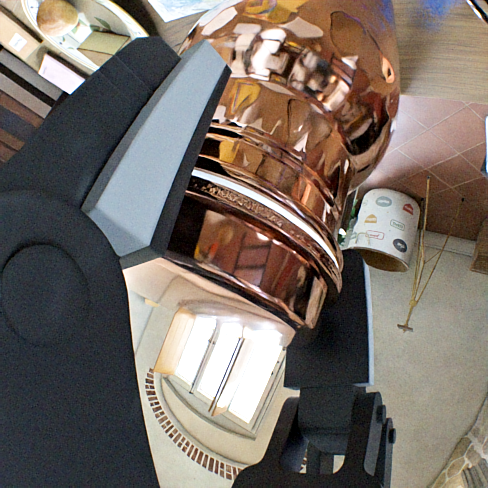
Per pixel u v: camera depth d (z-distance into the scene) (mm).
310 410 65
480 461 1003
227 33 59
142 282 58
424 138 1387
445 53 254
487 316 1888
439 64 275
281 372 2907
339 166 61
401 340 2238
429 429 1801
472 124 1096
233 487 53
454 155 1376
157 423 3166
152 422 3208
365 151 69
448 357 1962
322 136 58
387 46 69
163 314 3738
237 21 58
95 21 388
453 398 1802
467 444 1407
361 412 57
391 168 1816
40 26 342
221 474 2517
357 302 73
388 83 65
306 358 72
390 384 2141
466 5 178
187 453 2805
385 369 2216
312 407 65
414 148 1510
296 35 55
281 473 52
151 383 3431
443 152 1405
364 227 2084
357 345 66
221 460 2606
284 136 53
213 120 52
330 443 65
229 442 2760
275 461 56
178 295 55
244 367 3064
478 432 1388
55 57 530
